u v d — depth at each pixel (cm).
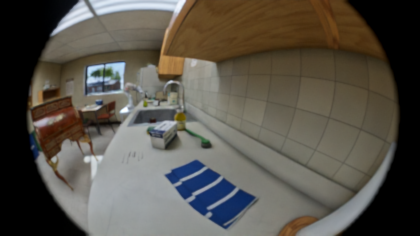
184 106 102.7
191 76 100.4
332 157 14.4
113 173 20.7
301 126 24.1
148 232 6.7
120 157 29.6
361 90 7.0
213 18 15.0
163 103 153.2
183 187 24.1
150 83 188.9
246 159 40.5
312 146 20.6
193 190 23.4
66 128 39.4
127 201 13.4
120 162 27.1
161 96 173.5
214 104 65.7
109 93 201.1
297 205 14.3
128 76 219.4
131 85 144.7
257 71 36.1
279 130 30.8
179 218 13.5
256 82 37.4
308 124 22.1
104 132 175.5
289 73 25.5
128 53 193.2
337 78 12.9
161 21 96.8
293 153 25.8
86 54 103.0
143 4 44.4
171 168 31.3
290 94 26.5
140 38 140.8
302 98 23.3
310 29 9.3
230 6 10.2
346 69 9.6
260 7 8.9
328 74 14.9
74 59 82.1
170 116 123.9
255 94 38.6
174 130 52.3
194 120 85.8
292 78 25.0
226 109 55.6
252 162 38.4
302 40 15.0
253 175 30.8
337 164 12.3
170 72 122.6
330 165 14.2
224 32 21.6
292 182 23.0
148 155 36.0
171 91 227.2
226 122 56.4
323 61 15.0
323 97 17.7
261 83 35.5
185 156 39.8
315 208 9.9
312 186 16.4
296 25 10.4
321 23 5.6
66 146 63.4
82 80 133.4
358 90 7.9
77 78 117.9
